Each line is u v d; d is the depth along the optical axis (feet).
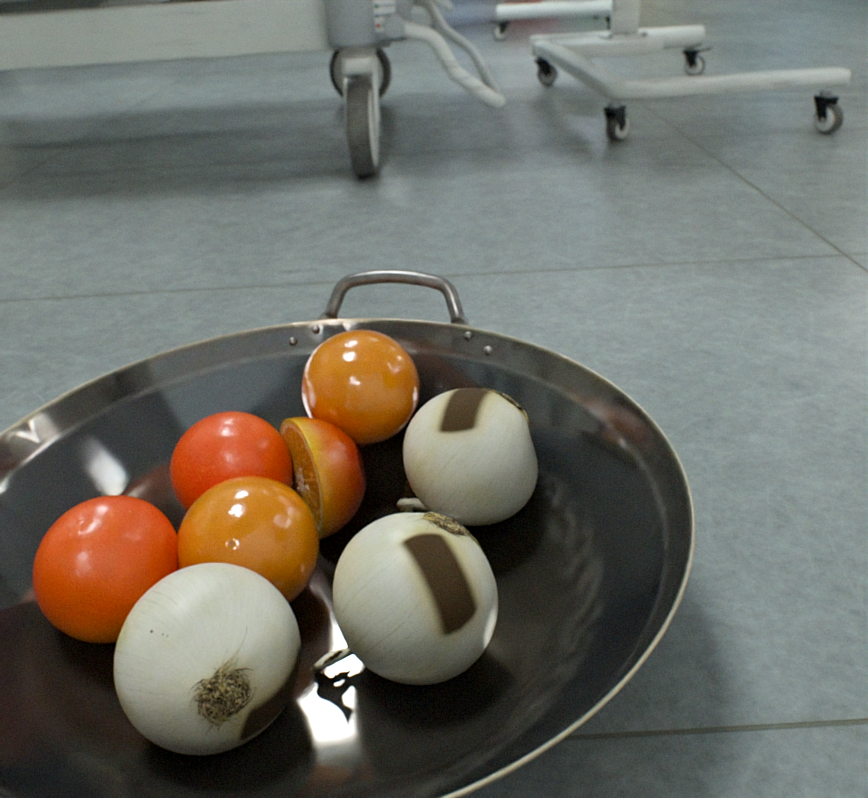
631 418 1.522
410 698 1.322
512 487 1.504
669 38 6.298
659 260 2.991
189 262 3.234
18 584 1.415
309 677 1.372
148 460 1.748
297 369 1.918
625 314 2.592
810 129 4.702
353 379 1.642
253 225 3.617
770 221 3.312
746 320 2.510
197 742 1.139
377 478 1.835
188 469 1.576
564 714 1.072
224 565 1.256
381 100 6.242
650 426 1.466
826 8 10.790
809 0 11.930
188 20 4.049
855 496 1.728
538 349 1.749
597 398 1.615
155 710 1.117
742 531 1.648
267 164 4.610
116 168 4.725
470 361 1.847
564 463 1.634
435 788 1.063
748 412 2.043
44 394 2.320
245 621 1.169
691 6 11.930
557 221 3.447
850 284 2.712
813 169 3.959
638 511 1.400
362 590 1.222
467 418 1.502
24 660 1.300
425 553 1.232
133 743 1.242
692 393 2.139
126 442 1.733
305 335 1.924
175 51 4.120
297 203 3.886
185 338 2.604
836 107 4.493
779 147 4.368
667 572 1.197
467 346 1.852
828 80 4.434
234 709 1.130
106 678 1.363
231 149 5.003
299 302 2.815
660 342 2.408
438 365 1.878
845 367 2.219
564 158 4.383
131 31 4.069
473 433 1.486
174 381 1.826
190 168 4.625
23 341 2.650
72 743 1.187
